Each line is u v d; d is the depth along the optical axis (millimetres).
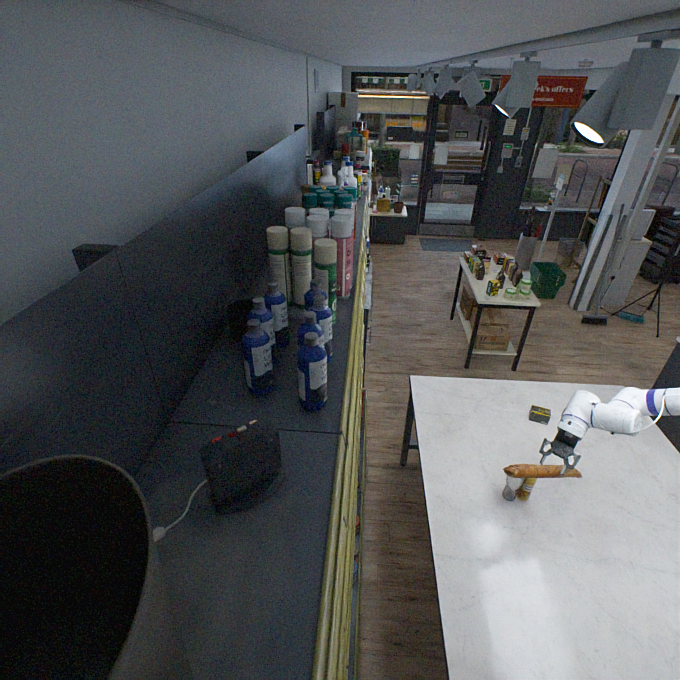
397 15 1011
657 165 4049
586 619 1367
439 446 2005
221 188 1084
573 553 1559
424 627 2014
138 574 462
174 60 1015
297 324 1193
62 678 407
